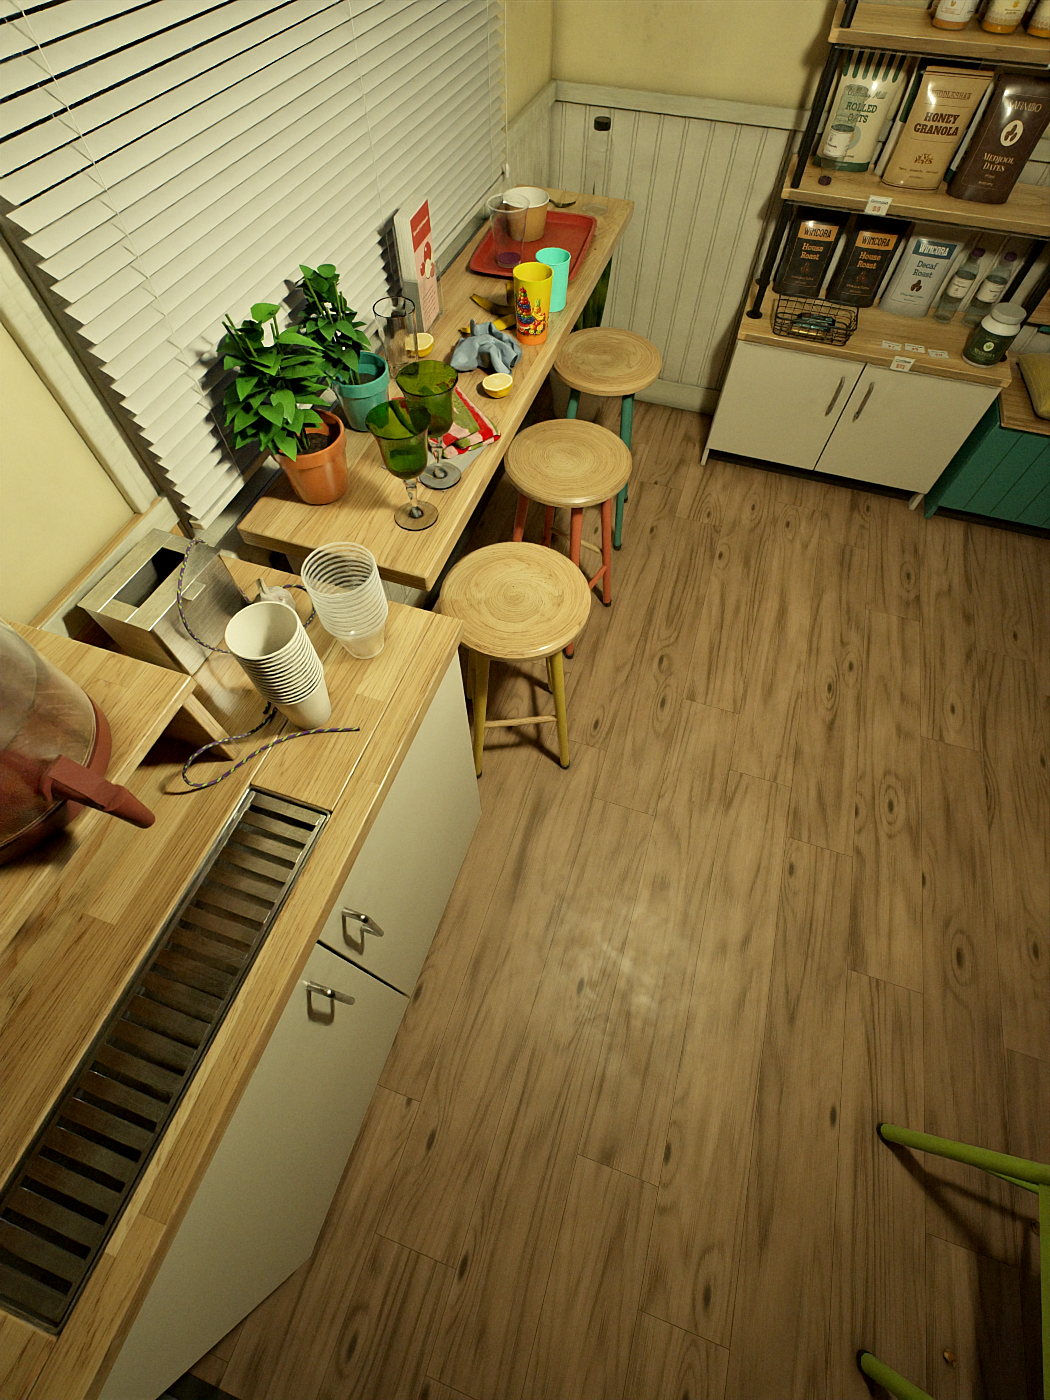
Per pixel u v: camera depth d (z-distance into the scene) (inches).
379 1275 47.71
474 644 49.04
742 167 77.91
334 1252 48.39
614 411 105.75
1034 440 78.38
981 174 66.27
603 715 74.15
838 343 78.46
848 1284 47.69
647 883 63.68
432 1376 44.87
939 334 79.80
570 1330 46.20
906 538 90.33
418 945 51.62
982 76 61.67
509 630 49.76
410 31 44.37
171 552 35.11
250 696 33.57
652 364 69.75
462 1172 51.08
